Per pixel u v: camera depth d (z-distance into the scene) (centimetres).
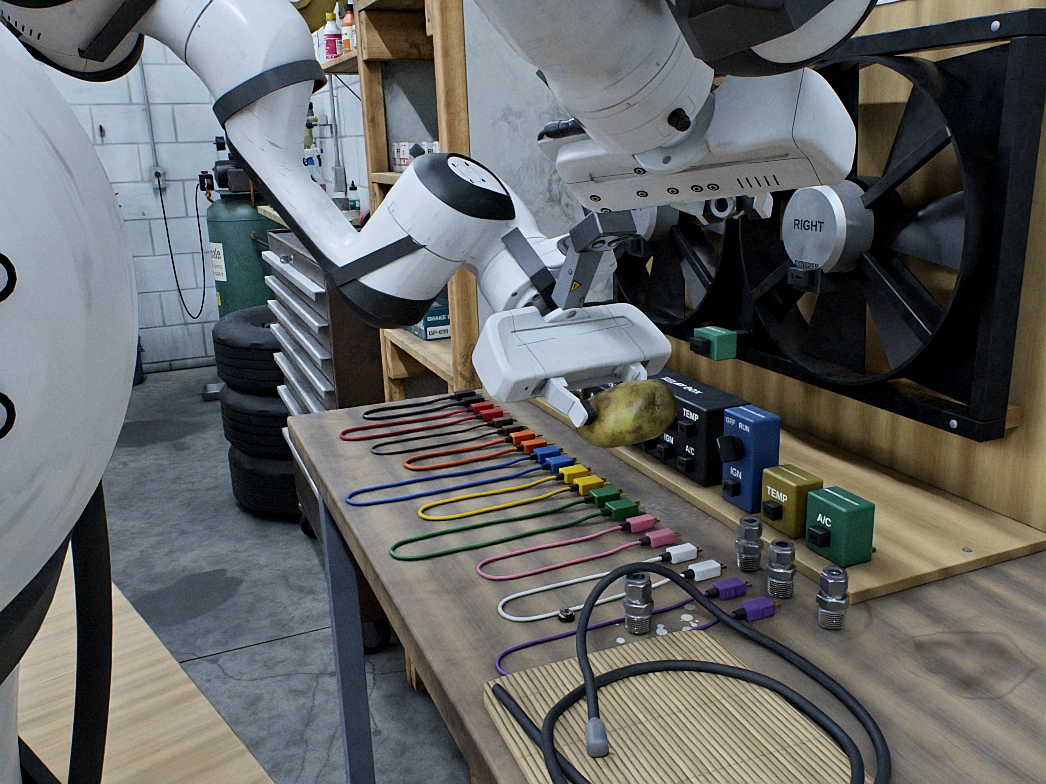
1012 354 79.6
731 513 90.3
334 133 397.5
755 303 103.7
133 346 12.5
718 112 56.4
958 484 92.4
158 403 462.1
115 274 11.7
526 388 79.2
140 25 83.3
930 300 85.0
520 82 139.2
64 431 10.8
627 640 70.6
